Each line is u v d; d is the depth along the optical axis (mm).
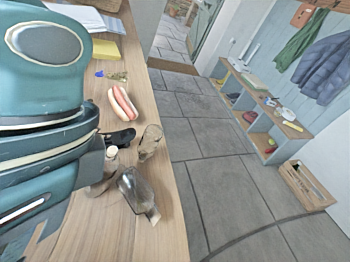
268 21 2587
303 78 1922
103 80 587
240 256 1217
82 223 317
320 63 1789
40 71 135
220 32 2692
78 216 320
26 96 137
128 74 669
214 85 2788
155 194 376
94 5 1049
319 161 1848
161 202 370
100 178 186
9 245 218
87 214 324
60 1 881
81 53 146
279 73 2317
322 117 1851
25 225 144
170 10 5401
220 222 1277
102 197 342
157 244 328
